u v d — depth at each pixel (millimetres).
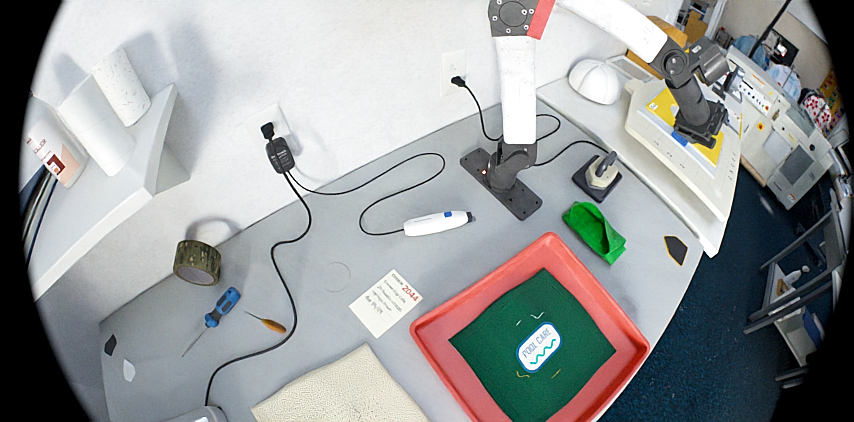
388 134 636
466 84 673
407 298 460
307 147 524
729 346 924
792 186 1301
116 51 155
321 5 355
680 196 585
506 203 568
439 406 347
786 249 924
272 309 433
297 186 569
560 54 815
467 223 553
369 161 657
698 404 770
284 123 452
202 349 360
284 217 558
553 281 467
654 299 428
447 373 379
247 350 378
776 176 1490
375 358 390
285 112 444
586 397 332
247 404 314
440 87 631
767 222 1454
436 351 402
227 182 446
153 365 306
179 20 226
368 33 439
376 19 428
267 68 371
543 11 285
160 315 381
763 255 1259
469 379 372
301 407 325
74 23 101
